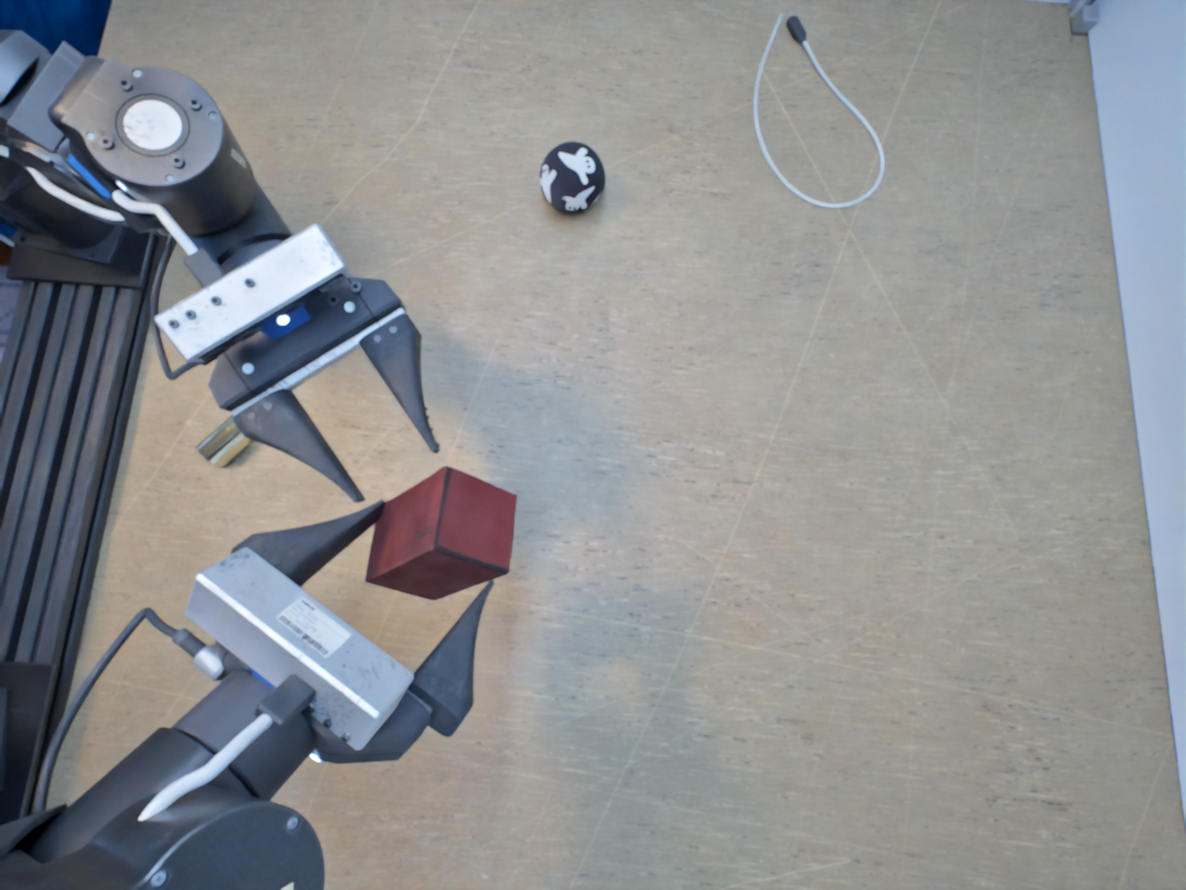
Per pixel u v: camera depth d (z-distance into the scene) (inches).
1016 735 20.78
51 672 19.38
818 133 25.36
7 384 21.52
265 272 11.47
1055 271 24.27
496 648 21.09
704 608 21.47
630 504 22.16
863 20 26.52
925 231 24.53
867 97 25.74
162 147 10.69
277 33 25.94
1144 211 23.27
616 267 24.02
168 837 6.53
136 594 21.27
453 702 11.27
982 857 20.02
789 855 19.94
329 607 21.28
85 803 8.13
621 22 26.31
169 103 10.80
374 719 8.69
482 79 25.64
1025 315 23.87
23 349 21.95
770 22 26.43
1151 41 23.46
